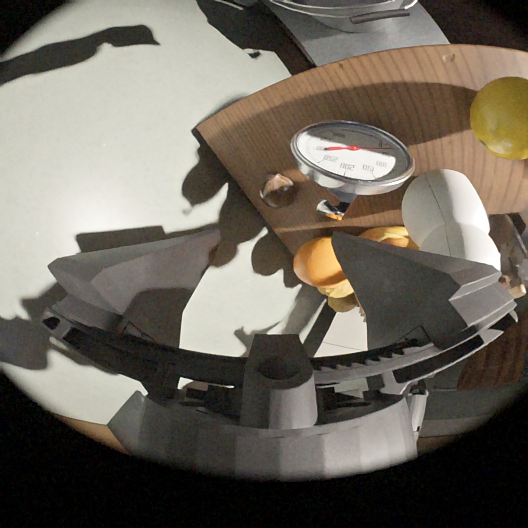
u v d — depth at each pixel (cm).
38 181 7.3
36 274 6.4
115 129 12.9
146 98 14.8
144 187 16.2
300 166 9.8
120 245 13.9
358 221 20.5
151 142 16.4
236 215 26.0
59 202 9.2
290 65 44.2
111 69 9.7
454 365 29.1
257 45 31.0
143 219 16.0
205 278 21.1
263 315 28.6
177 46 15.2
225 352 20.9
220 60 22.5
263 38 33.3
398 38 18.3
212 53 20.8
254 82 30.0
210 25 18.3
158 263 5.2
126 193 14.7
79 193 10.8
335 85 10.4
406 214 10.8
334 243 10.3
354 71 8.9
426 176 9.9
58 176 9.0
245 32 27.0
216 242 10.0
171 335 5.2
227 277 23.8
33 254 6.6
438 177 8.9
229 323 22.7
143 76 13.4
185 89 18.7
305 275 20.4
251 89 29.3
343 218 21.2
